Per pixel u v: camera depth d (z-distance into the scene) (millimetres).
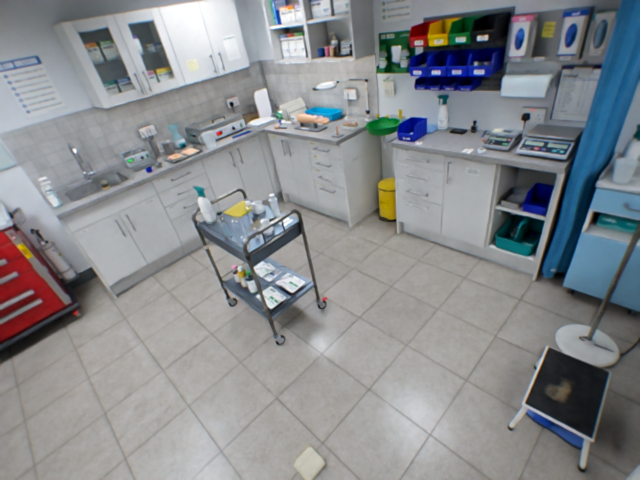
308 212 3800
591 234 1998
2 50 2489
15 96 2610
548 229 2182
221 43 3267
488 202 2380
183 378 2253
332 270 2911
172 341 2540
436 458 1638
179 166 3051
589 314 2150
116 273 3001
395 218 3352
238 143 3392
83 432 2051
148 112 3285
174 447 1887
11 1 2444
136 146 3306
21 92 2626
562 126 2130
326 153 3091
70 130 2908
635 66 1622
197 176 3243
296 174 3597
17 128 2678
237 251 1966
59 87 2777
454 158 2392
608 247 1951
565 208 2019
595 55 1841
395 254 2950
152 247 3154
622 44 1528
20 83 2607
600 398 1524
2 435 2124
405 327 2299
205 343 2471
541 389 1598
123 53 2750
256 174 3709
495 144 2231
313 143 3147
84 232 2724
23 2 2487
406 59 2624
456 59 2335
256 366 2237
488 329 2181
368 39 2748
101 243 2838
